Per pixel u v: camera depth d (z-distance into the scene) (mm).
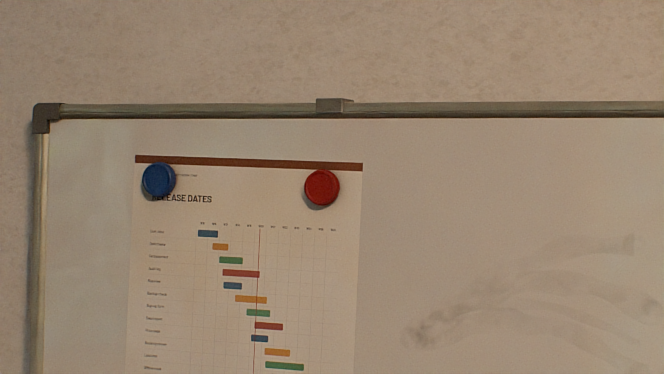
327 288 1595
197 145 1646
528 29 1556
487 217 1544
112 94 1702
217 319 1633
